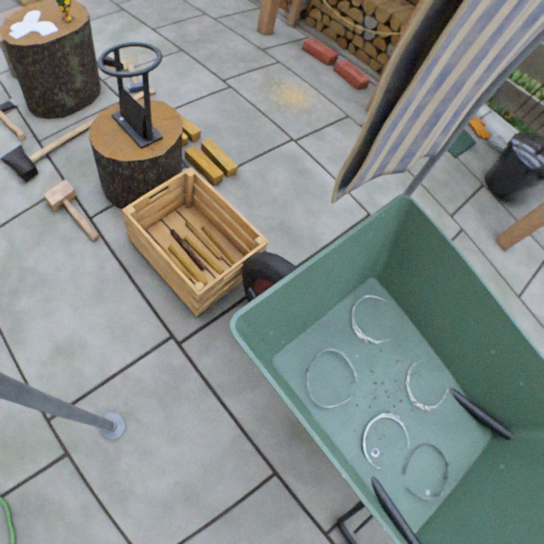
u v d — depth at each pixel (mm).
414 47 407
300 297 830
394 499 808
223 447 1168
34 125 1645
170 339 1297
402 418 888
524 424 800
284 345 938
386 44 1784
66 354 1248
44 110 1609
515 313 1423
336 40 2031
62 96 1553
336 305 992
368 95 1894
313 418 877
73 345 1261
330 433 869
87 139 1614
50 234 1417
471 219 1605
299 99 1812
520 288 1477
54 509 1051
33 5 1388
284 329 880
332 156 1663
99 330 1287
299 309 865
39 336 1264
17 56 1318
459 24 351
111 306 1322
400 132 568
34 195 1484
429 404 905
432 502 804
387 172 704
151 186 1345
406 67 439
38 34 1288
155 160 1226
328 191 1577
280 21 2161
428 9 354
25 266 1360
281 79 1872
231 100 1766
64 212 1458
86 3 2159
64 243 1405
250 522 1080
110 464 1124
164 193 1317
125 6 2147
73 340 1268
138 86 1725
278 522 1082
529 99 1715
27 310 1296
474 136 1871
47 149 1539
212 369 1262
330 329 970
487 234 1580
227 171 1529
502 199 1674
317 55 1975
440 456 851
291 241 1466
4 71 1828
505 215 1645
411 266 933
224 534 1061
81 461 1119
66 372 1225
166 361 1262
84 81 1565
